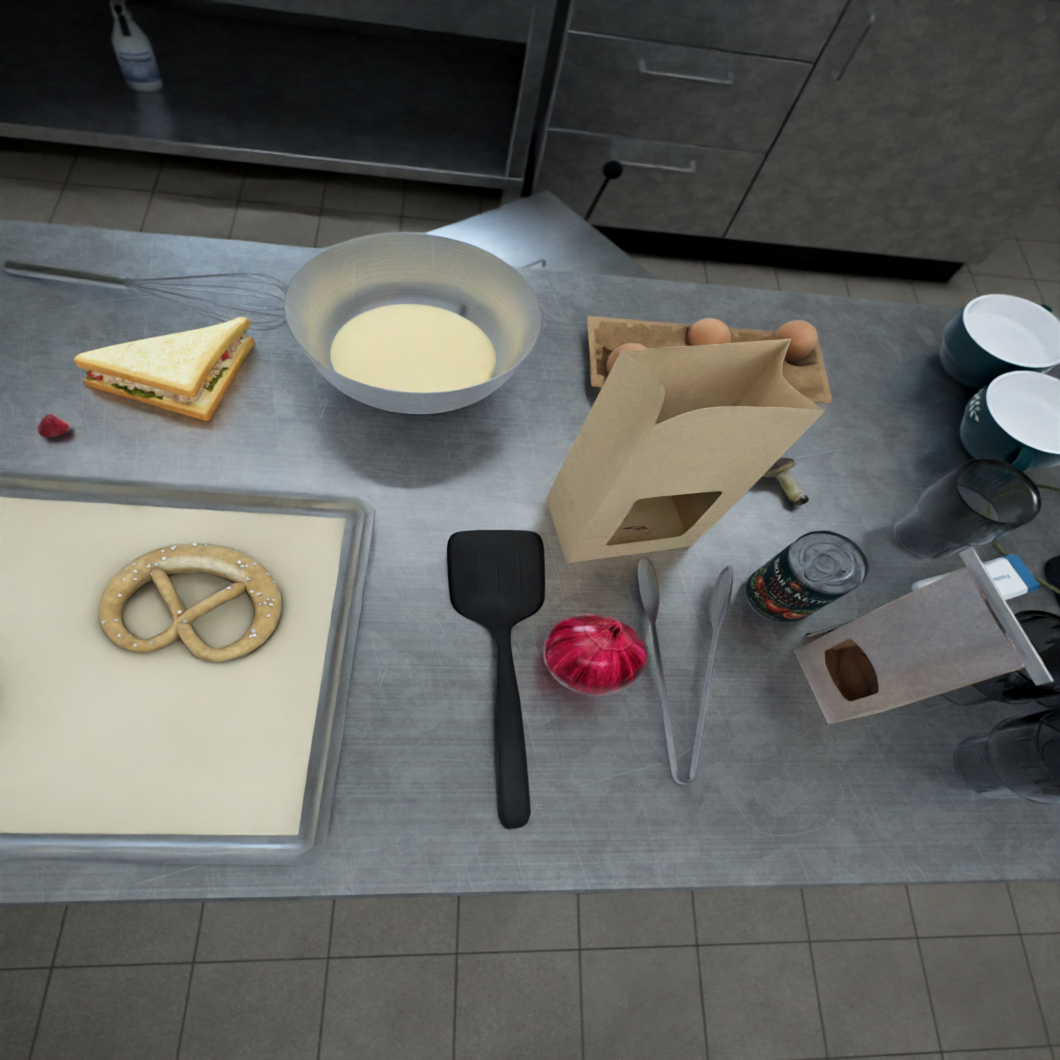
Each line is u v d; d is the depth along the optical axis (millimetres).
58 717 614
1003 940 1496
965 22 1573
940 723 728
